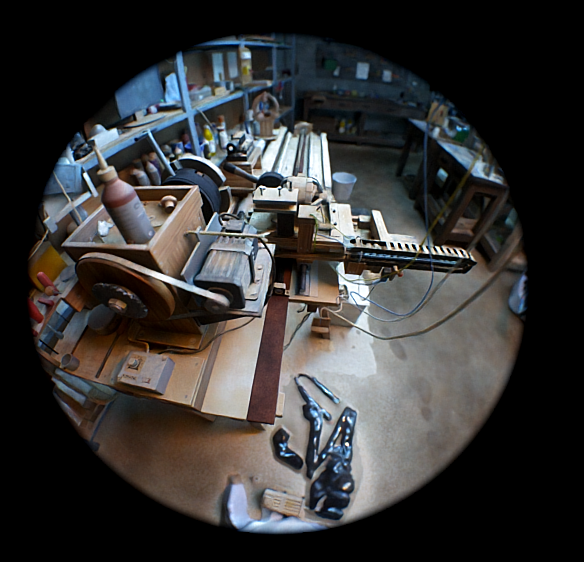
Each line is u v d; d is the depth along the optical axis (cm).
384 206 273.0
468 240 207.9
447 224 200.0
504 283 188.3
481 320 163.7
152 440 117.1
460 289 185.2
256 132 192.9
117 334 66.6
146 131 54.0
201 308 54.5
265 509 95.6
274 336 75.2
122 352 62.4
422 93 358.6
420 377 138.4
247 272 51.3
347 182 257.1
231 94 176.6
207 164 66.2
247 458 112.8
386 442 115.3
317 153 182.7
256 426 106.3
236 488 100.1
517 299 158.4
